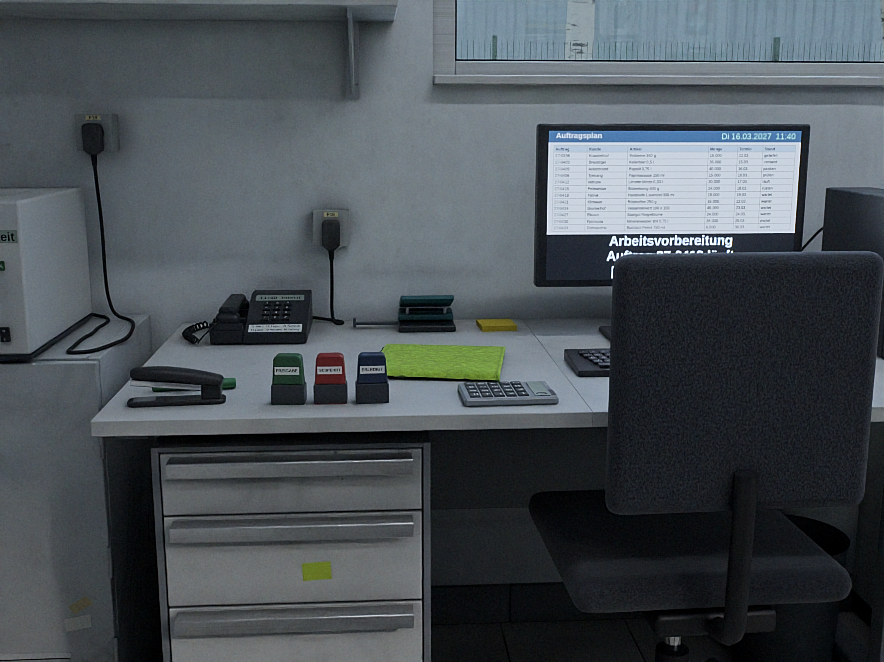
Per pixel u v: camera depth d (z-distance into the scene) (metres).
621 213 1.999
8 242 1.734
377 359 1.577
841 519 2.436
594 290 2.282
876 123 2.250
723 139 1.984
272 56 2.133
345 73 2.150
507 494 2.255
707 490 1.496
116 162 2.154
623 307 1.430
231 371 1.794
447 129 2.188
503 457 2.237
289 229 2.208
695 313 1.439
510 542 2.389
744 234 2.025
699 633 1.612
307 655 1.638
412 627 1.604
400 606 1.626
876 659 2.076
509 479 2.249
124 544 1.971
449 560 2.388
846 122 2.245
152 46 2.113
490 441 2.228
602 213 1.997
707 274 1.429
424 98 2.172
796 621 2.102
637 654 2.283
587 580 1.596
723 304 1.441
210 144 2.160
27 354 1.781
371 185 2.201
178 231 2.192
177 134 2.152
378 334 2.108
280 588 1.612
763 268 1.437
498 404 1.574
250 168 2.176
